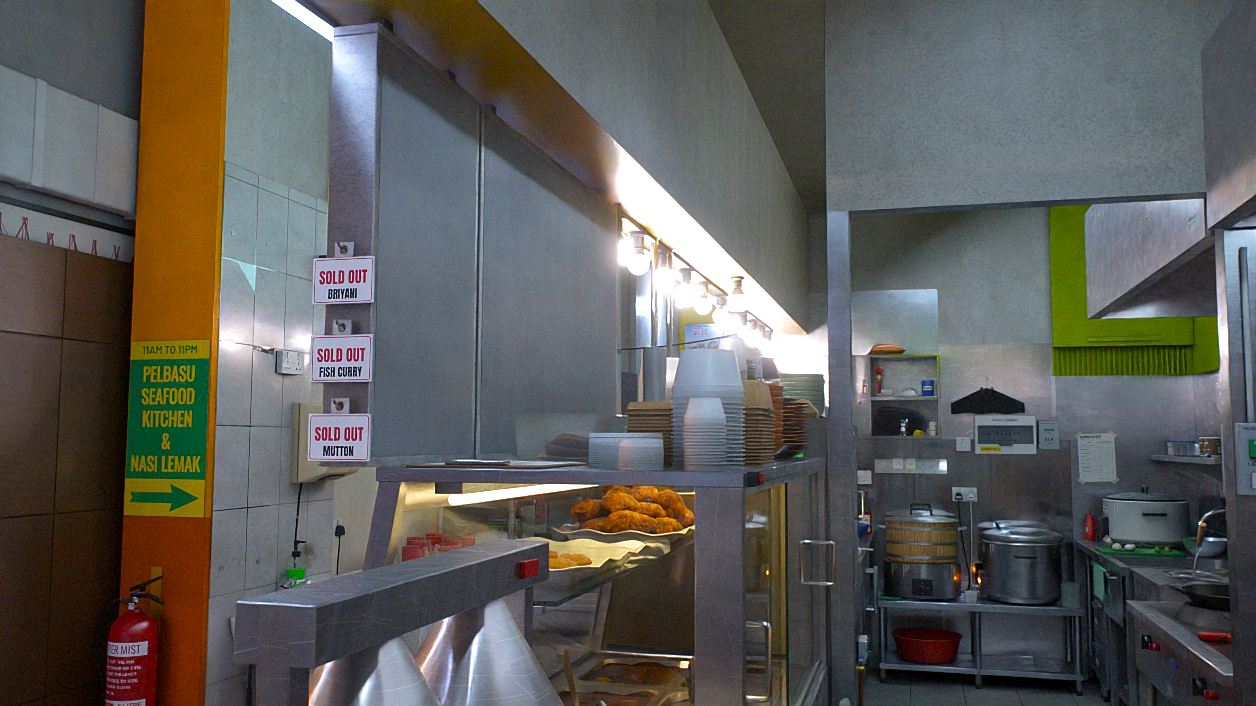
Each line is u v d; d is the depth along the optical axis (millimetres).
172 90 3822
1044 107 2826
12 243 3367
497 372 2179
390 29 1806
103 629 3716
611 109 2479
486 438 2117
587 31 2303
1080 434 6556
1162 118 2745
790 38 4037
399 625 771
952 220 6869
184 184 3775
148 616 3564
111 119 3729
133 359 3770
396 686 754
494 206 2179
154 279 3777
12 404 3357
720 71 3931
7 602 3325
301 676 678
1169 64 2751
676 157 3162
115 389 3791
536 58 1984
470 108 2068
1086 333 6542
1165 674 3944
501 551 988
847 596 2861
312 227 4316
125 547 3719
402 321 1776
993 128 2857
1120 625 5182
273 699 667
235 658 676
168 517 3682
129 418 3754
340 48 1729
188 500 3661
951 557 6322
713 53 3796
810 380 4281
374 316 1684
